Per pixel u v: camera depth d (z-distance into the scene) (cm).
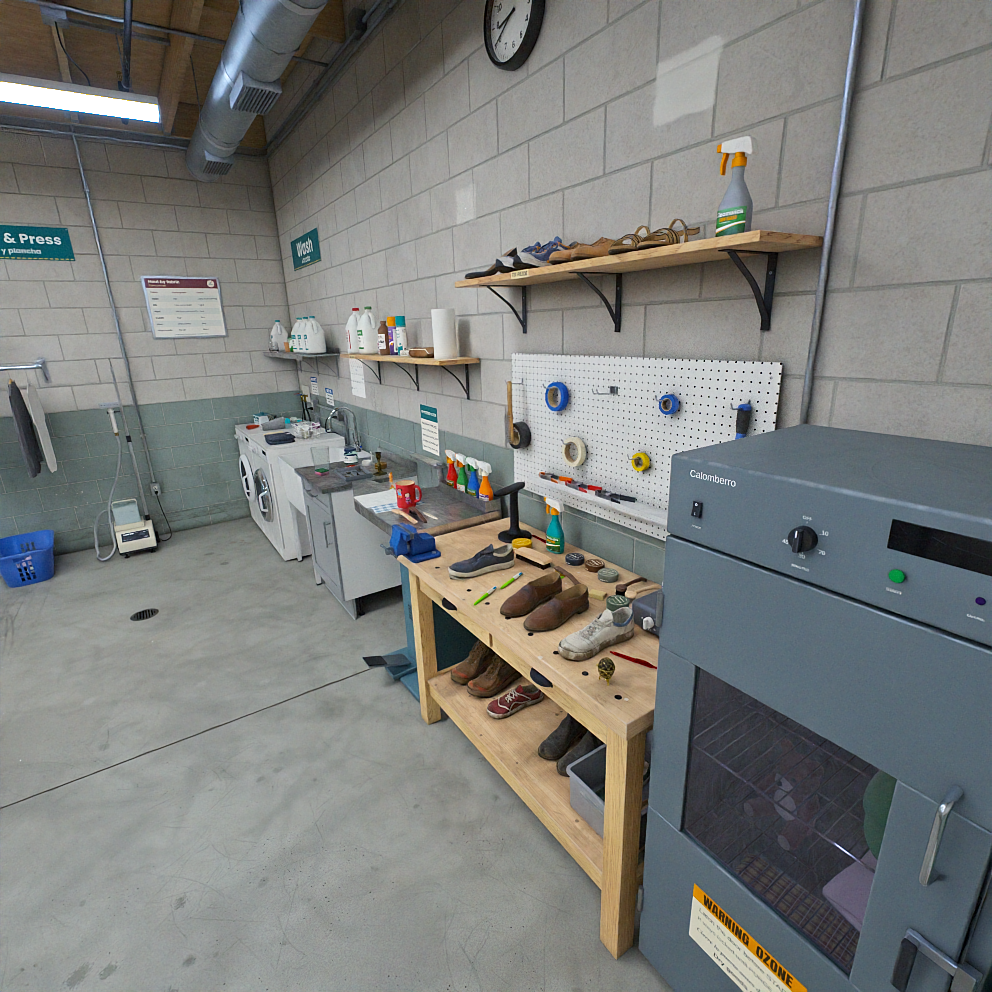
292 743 246.0
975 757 75.1
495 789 217.7
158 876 187.5
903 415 121.7
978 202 104.7
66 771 234.7
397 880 183.2
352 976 156.4
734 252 128.2
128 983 156.7
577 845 166.5
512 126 210.5
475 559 205.7
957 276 109.4
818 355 134.1
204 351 496.0
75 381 449.9
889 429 124.5
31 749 248.1
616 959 158.0
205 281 483.3
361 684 285.2
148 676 298.5
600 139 176.6
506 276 189.4
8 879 188.4
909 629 78.9
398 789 219.4
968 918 79.9
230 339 505.3
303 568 427.9
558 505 214.6
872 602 82.4
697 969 132.1
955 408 113.8
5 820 211.7
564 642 151.6
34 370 434.2
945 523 72.8
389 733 249.9
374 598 376.0
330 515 325.2
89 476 470.3
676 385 167.6
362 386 400.5
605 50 168.5
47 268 424.2
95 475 472.5
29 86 277.3
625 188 172.2
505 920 169.7
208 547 477.3
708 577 106.8
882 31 111.7
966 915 80.0
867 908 92.6
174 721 262.8
